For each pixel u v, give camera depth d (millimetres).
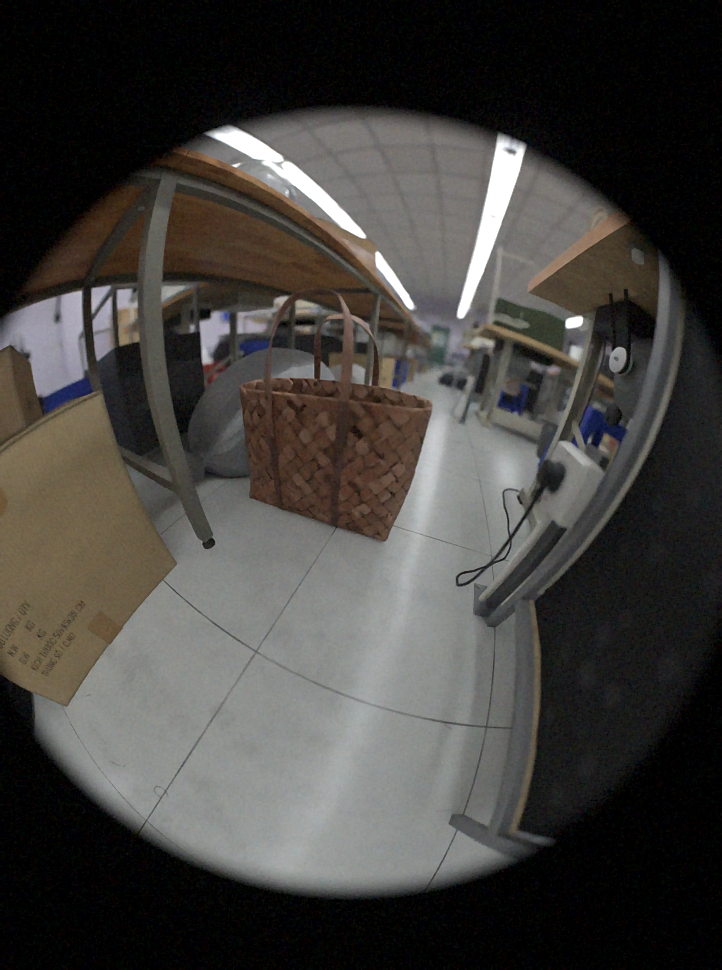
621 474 137
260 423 434
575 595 187
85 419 157
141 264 106
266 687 256
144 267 110
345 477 441
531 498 660
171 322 956
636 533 114
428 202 1357
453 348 8058
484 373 2219
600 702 73
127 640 239
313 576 433
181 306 694
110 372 450
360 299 1101
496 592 372
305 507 532
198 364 745
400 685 278
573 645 154
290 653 307
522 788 67
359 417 363
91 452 181
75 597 161
